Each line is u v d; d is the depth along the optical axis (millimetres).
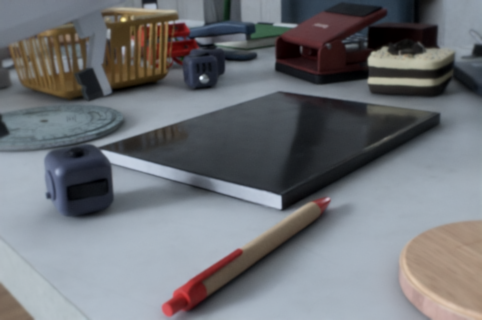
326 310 260
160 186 408
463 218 343
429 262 272
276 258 306
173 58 838
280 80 731
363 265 296
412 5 1096
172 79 760
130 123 565
